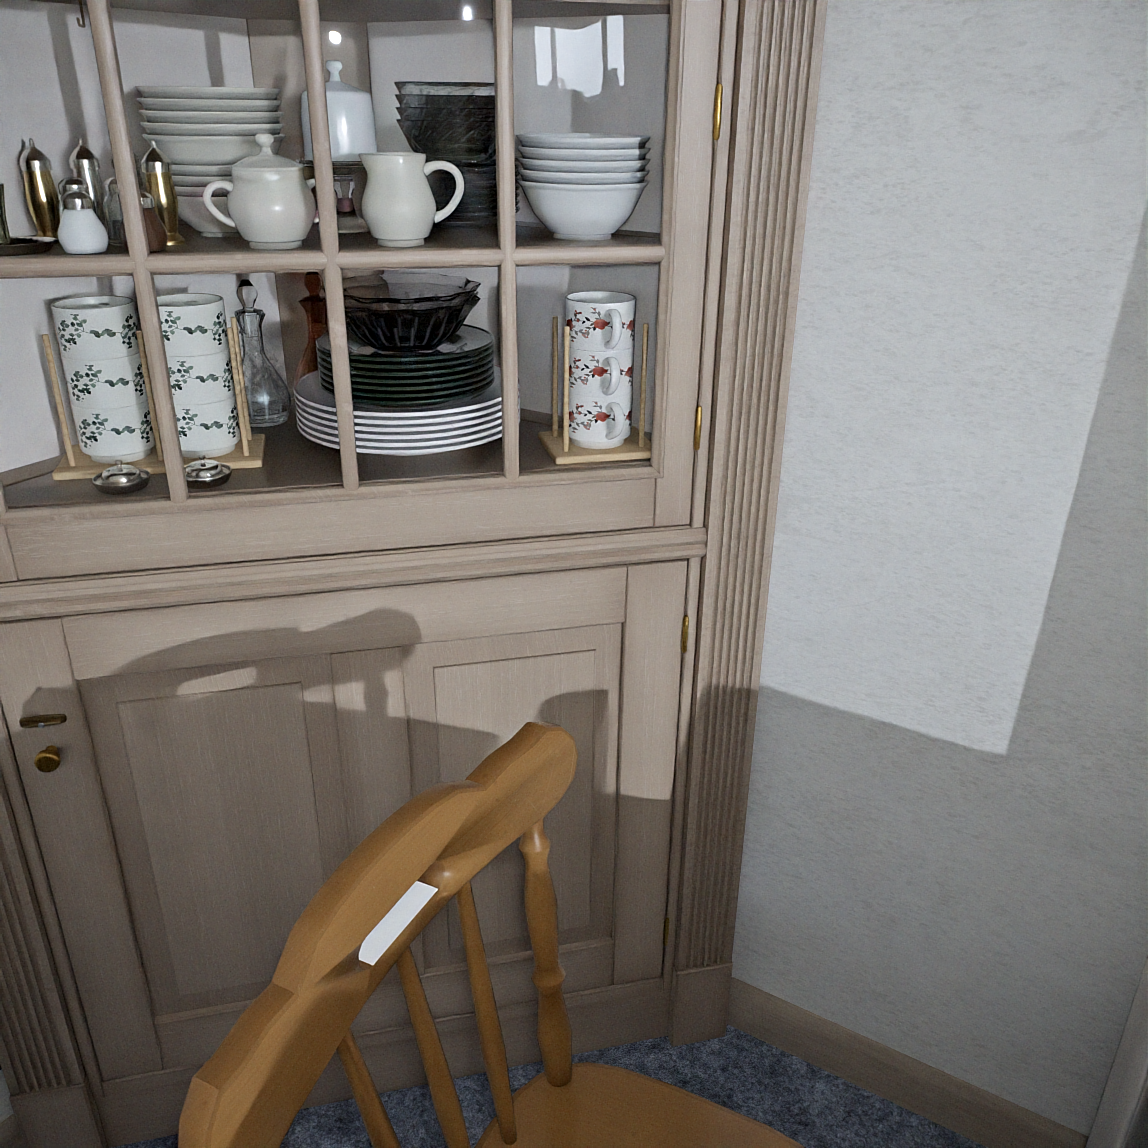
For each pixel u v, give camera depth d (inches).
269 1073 21.80
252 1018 22.04
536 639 47.44
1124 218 36.72
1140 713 42.70
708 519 46.11
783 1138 32.79
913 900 52.00
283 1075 22.31
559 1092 34.17
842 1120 55.90
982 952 50.96
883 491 45.08
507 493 43.67
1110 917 46.70
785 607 49.77
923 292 41.21
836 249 42.40
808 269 43.30
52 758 42.60
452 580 44.94
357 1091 25.73
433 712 47.59
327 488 41.97
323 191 37.09
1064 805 45.92
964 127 38.34
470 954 30.38
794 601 49.39
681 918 56.01
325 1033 23.92
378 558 43.23
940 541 44.54
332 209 37.44
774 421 44.87
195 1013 51.52
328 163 36.77
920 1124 55.74
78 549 40.28
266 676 44.84
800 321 44.29
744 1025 60.89
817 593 48.59
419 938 52.77
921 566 45.40
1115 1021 48.47
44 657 41.77
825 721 50.91
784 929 57.22
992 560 43.65
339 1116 55.73
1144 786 43.72
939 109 38.56
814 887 55.04
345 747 46.96
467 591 45.15
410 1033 55.40
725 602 48.16
